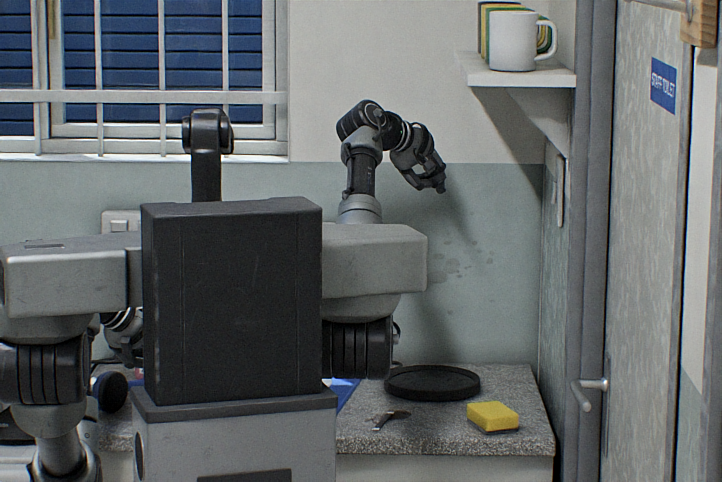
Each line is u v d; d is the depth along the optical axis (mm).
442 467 2820
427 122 3186
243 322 2057
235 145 3286
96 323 2658
